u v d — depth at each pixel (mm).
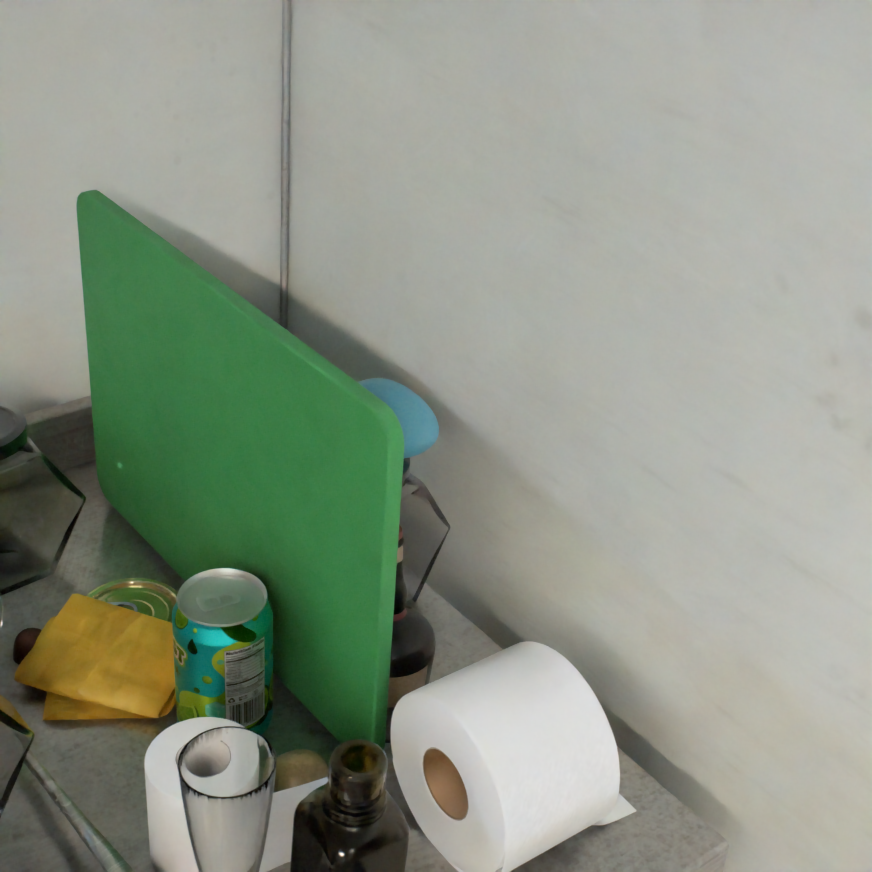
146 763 822
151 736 950
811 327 849
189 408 981
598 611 1100
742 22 823
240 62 1194
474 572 1226
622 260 963
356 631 880
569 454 1072
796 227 836
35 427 1172
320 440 845
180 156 1199
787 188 832
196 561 1052
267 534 941
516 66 991
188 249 1250
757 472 920
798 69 801
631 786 945
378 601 846
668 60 877
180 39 1147
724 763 1033
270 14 1191
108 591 1077
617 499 1042
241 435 928
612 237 964
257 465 922
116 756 932
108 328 1055
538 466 1107
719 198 877
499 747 811
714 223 886
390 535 821
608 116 933
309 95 1212
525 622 1186
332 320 1292
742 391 909
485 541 1198
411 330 1193
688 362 941
